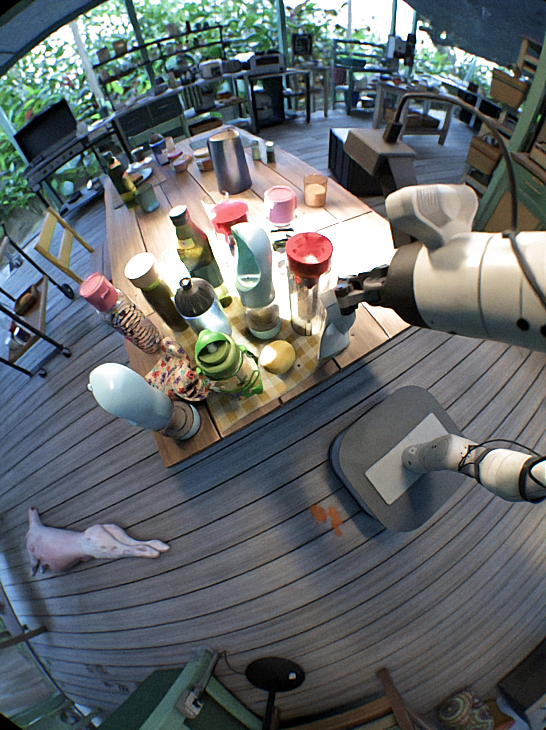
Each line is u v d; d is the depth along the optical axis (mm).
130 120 1593
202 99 1739
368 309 539
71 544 827
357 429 870
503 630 580
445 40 1627
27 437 1231
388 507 760
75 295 1649
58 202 2157
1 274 2111
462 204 131
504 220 1113
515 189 79
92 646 674
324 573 918
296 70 1845
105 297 343
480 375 1192
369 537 965
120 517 1047
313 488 1073
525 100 593
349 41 1696
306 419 1191
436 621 729
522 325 93
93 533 852
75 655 599
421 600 800
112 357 1396
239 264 388
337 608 839
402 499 764
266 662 711
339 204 682
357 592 864
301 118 2684
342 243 616
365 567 911
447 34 1333
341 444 855
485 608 694
